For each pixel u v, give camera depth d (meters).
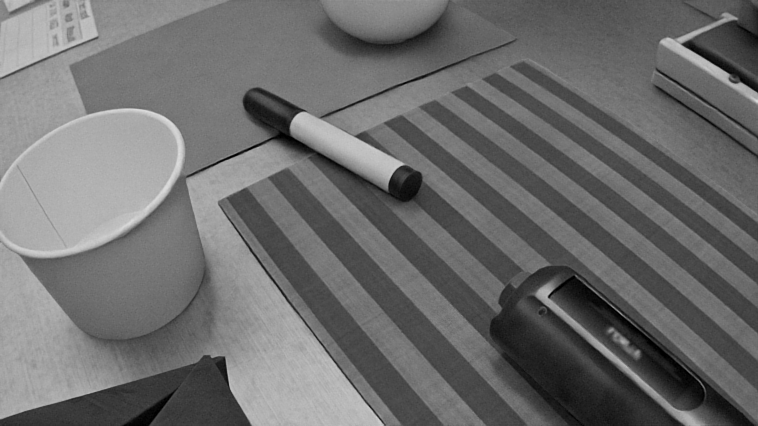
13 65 0.494
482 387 0.246
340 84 0.412
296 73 0.426
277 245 0.310
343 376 0.260
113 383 0.264
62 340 0.282
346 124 0.382
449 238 0.305
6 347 0.280
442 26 0.459
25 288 0.308
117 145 0.303
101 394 0.104
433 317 0.273
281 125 0.363
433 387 0.248
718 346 0.244
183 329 0.283
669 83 0.379
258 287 0.298
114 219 0.328
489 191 0.325
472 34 0.448
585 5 0.479
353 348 0.265
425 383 0.250
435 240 0.304
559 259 0.289
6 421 0.083
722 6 0.447
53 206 0.297
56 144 0.288
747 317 0.252
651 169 0.328
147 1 0.552
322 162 0.352
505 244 0.299
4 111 0.442
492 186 0.328
